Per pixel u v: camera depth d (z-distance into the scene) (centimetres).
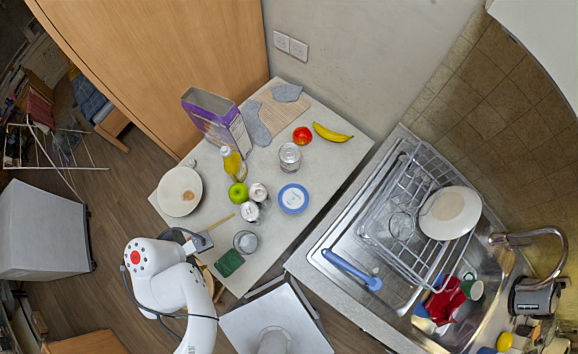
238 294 69.5
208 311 29.1
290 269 56.0
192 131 84.3
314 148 84.2
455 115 47.7
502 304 47.8
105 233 147.8
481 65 31.0
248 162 83.0
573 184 21.7
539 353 32.9
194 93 63.5
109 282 135.7
